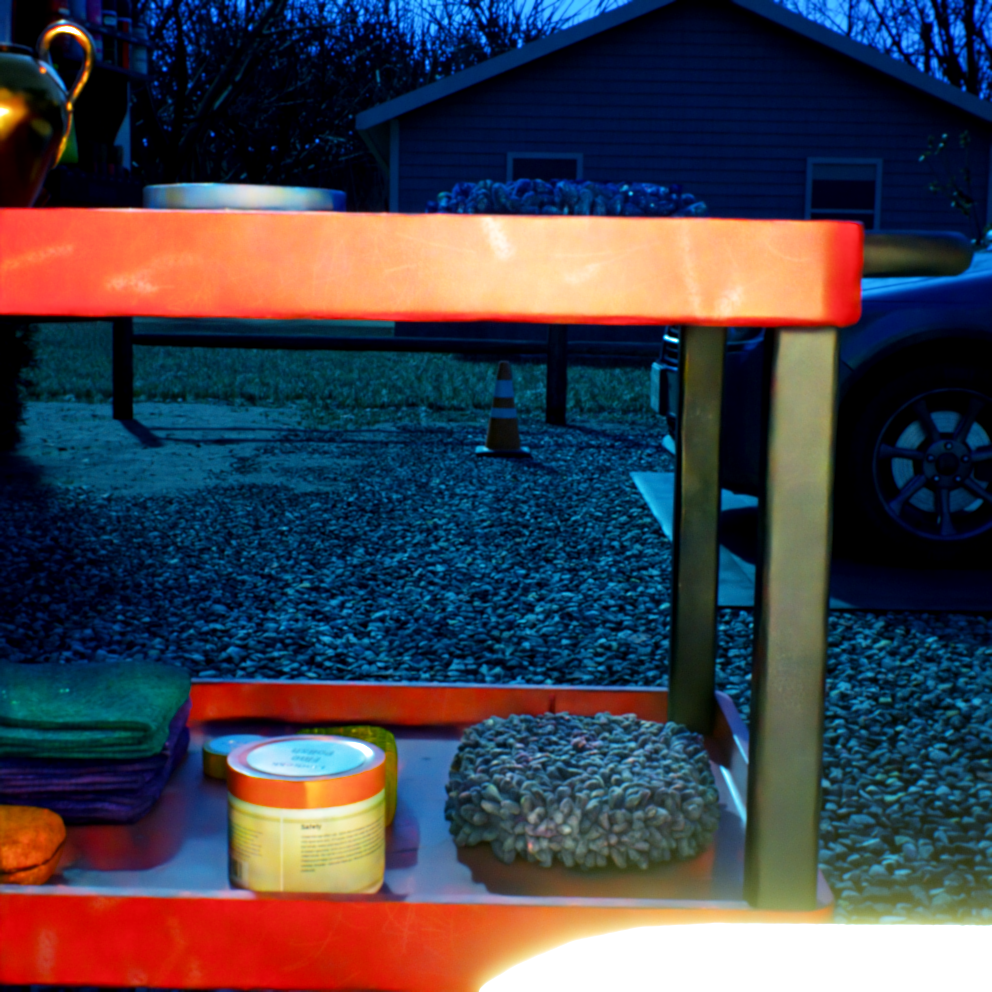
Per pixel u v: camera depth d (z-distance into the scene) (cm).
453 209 92.9
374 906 82.3
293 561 481.3
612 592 441.7
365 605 420.7
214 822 102.9
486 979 82.7
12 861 88.9
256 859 88.4
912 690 338.3
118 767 103.2
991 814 258.5
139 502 609.6
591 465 760.1
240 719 126.9
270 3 4072.5
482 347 983.5
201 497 622.4
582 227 77.7
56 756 102.0
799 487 79.3
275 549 506.2
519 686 127.0
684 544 123.0
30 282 78.5
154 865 95.1
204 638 377.2
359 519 574.6
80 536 525.2
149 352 1781.2
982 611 419.4
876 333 474.2
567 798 94.9
